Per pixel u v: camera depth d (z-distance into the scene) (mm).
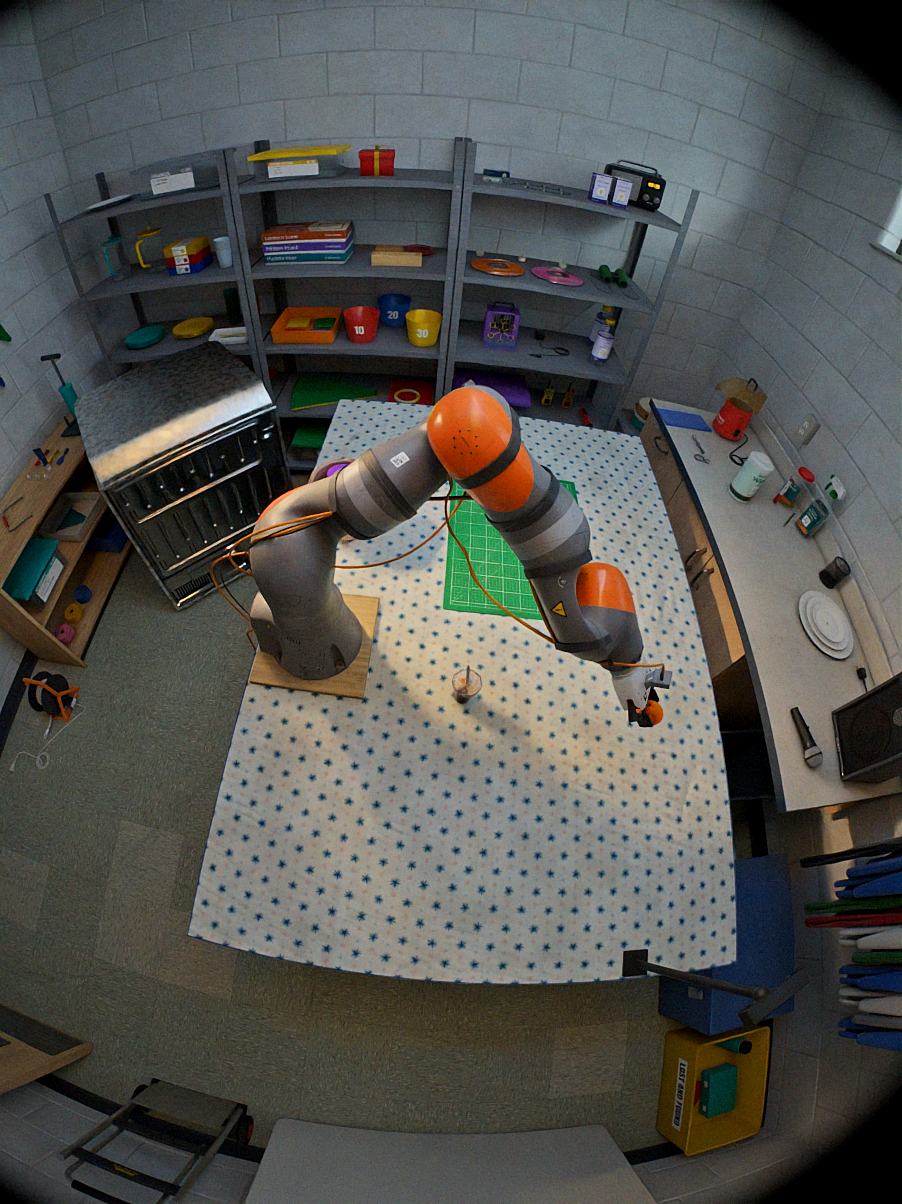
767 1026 1046
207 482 1745
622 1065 1105
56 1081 945
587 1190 644
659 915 819
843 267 1063
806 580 1291
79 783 1691
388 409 1777
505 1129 998
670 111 1108
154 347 2034
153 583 2279
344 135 1426
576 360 1958
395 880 890
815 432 1400
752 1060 928
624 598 728
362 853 921
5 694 1777
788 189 1200
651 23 806
